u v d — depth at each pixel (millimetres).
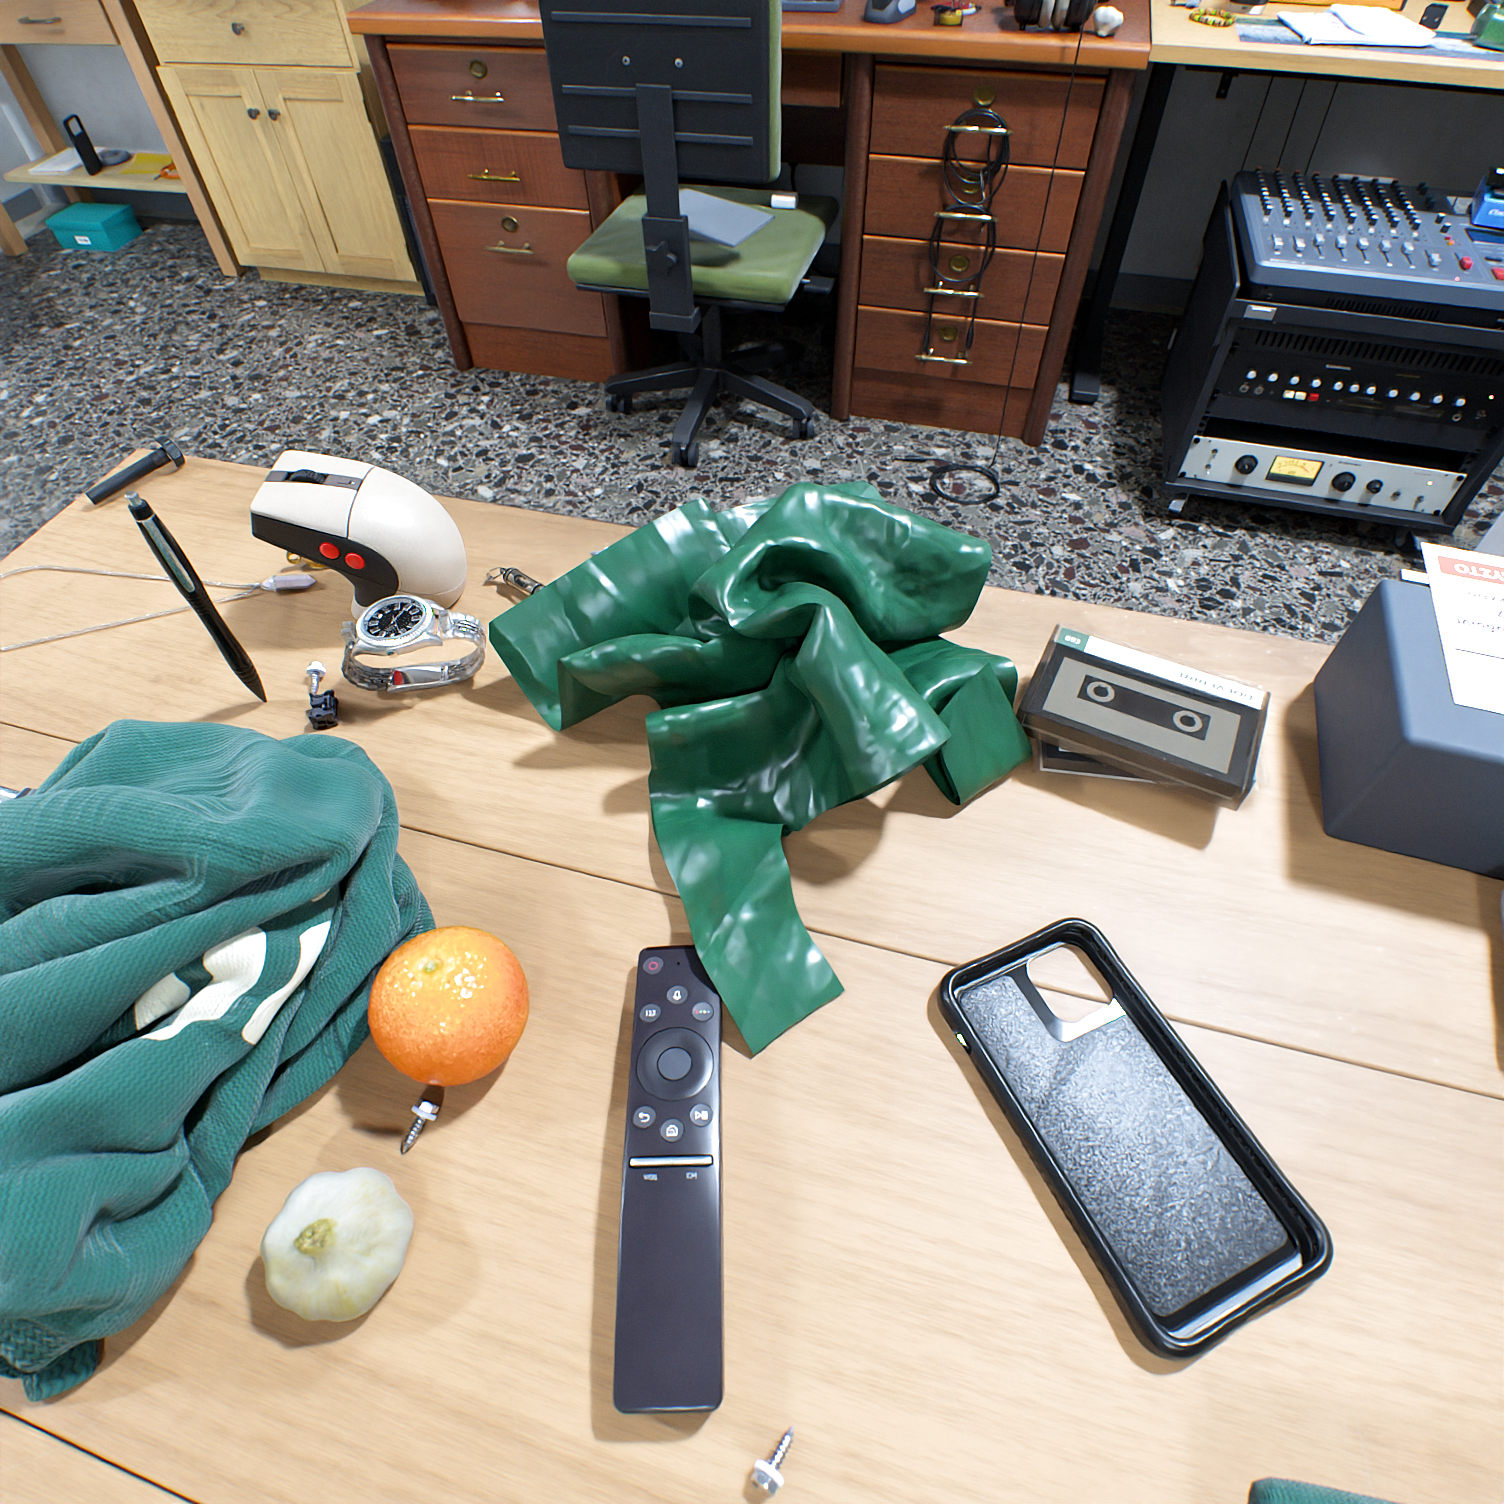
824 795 425
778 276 1632
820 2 1558
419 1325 306
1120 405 2090
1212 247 1677
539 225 1937
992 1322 302
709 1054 345
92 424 2171
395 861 403
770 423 2076
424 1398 293
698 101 1420
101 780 358
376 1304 310
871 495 554
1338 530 1780
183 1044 300
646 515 1866
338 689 500
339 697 496
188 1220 301
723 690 444
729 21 1322
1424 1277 306
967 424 2021
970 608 484
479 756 467
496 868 423
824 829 432
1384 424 1563
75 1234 269
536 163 1836
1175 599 1662
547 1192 333
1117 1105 344
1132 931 394
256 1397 293
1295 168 2098
